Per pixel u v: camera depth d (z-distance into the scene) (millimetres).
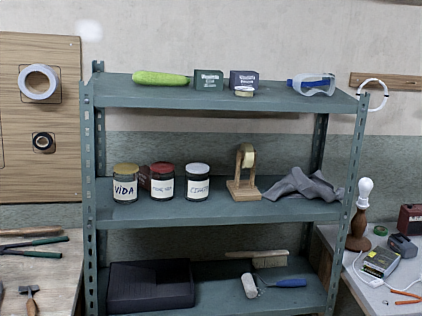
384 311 1521
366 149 1989
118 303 1575
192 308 1660
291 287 1836
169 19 1612
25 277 1457
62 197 1704
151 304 1610
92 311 1502
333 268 1699
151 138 1732
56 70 1559
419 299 1586
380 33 1832
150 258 1892
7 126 1577
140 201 1560
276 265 1961
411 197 2135
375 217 2119
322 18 1751
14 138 1595
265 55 1741
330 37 1784
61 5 1512
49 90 1524
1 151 1598
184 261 1859
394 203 2121
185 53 1663
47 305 1347
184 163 1797
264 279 1869
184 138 1765
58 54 1545
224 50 1695
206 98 1389
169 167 1565
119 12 1563
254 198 1649
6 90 1540
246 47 1713
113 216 1446
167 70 1666
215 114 1765
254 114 1806
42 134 1594
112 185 1655
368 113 1934
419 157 2073
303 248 2072
